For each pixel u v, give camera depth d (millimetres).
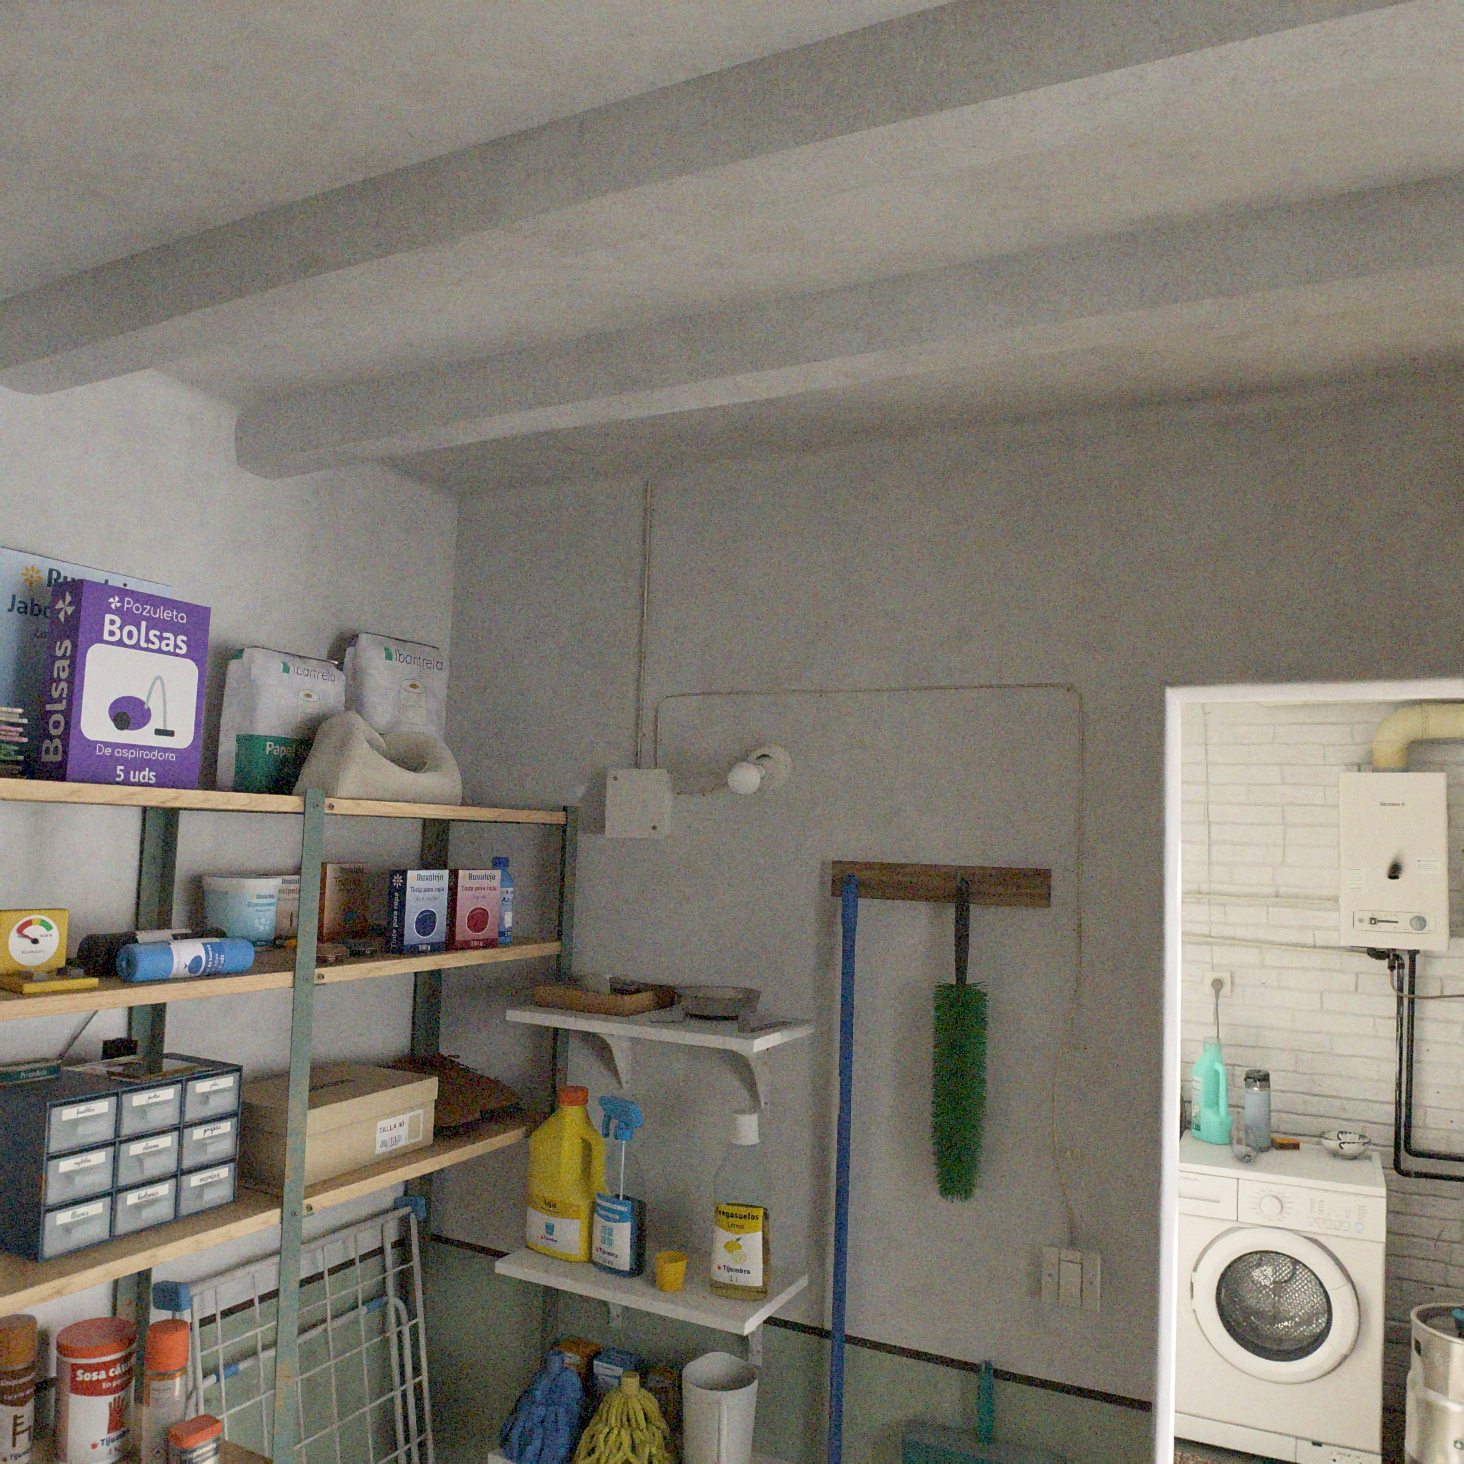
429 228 1199
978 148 990
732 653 2141
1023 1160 1815
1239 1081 4016
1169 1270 1789
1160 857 1768
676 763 2172
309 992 1627
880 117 973
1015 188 1217
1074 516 1879
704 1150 2069
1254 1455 3406
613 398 1626
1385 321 1488
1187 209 1242
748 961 2067
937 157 1007
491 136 1154
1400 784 3691
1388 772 3758
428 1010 2349
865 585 2035
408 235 1212
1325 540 1704
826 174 1042
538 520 2380
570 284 1476
